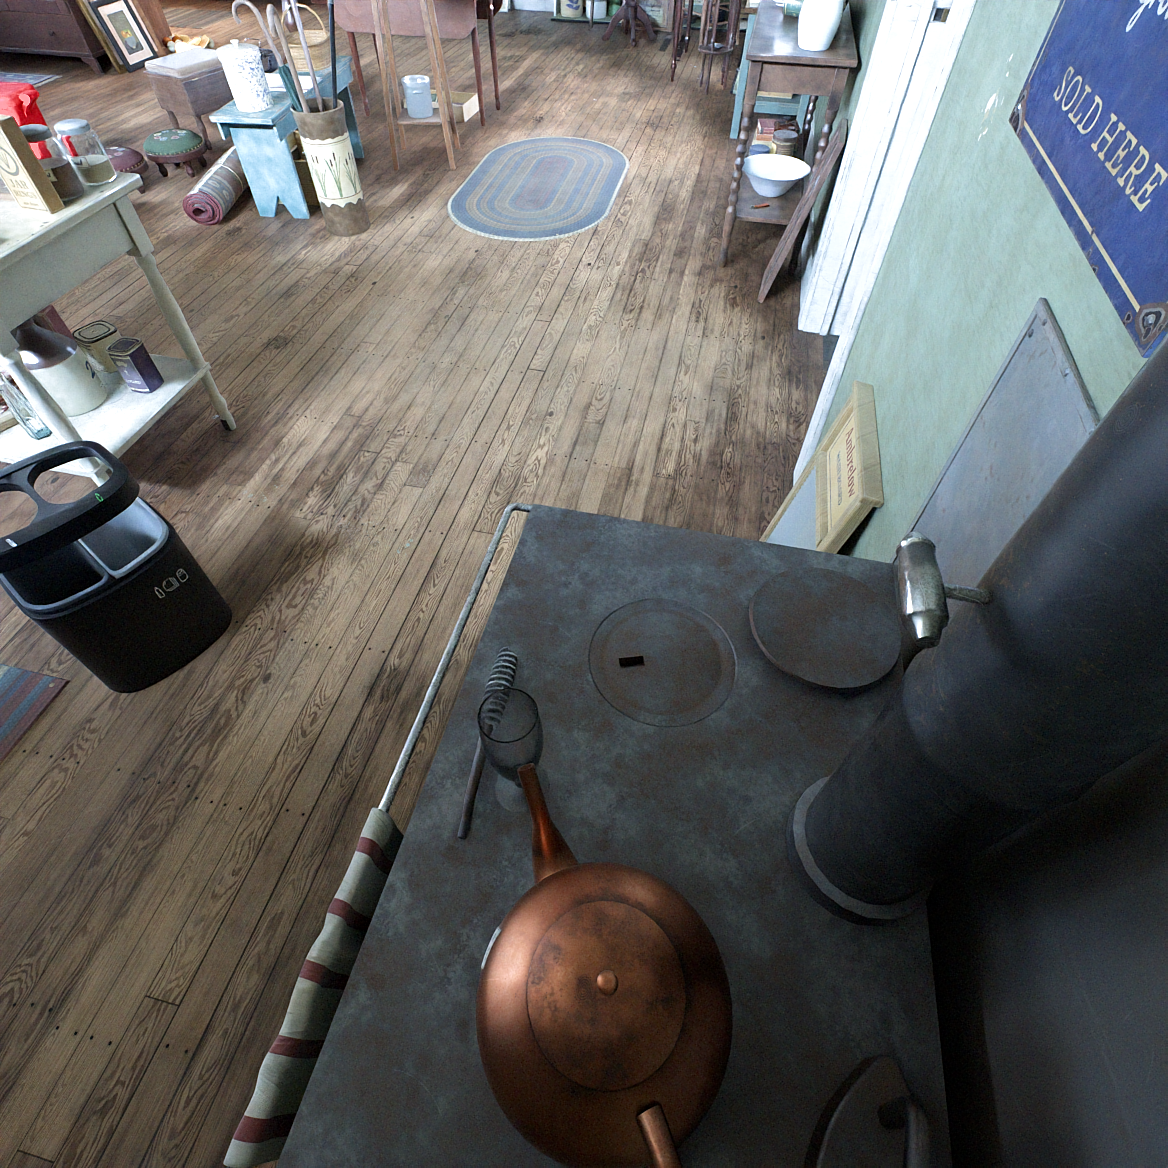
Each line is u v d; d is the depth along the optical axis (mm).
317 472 2031
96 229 1572
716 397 2294
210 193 3028
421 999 562
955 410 875
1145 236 525
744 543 898
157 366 1975
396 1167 494
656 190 3438
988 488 727
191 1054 1110
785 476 2037
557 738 714
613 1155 431
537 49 5197
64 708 1515
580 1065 427
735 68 4900
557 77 4717
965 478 793
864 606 806
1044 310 666
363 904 642
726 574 863
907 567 347
